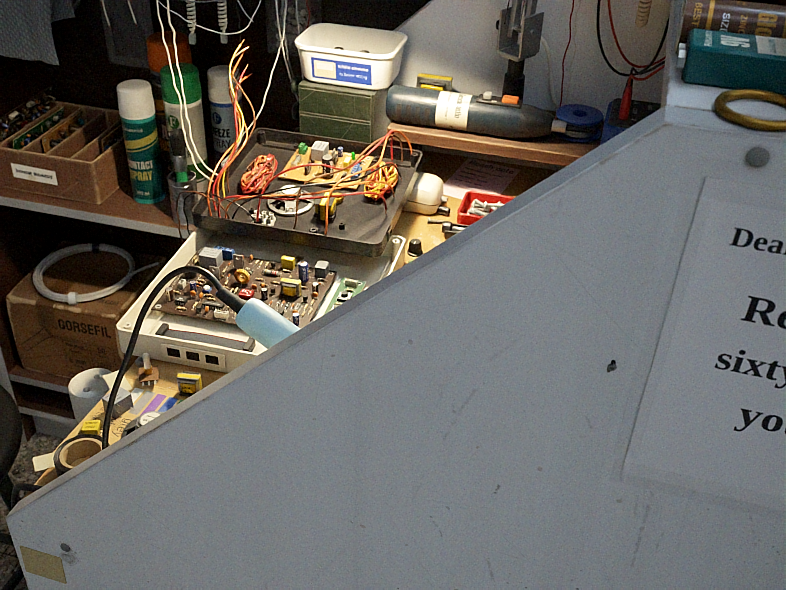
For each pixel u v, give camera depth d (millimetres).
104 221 1414
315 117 1076
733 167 359
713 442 437
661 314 406
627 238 389
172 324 842
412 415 483
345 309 462
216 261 896
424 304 439
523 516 503
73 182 1417
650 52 1019
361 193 900
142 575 643
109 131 1495
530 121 991
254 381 502
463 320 438
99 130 1545
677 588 501
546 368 441
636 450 453
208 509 579
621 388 435
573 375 439
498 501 502
